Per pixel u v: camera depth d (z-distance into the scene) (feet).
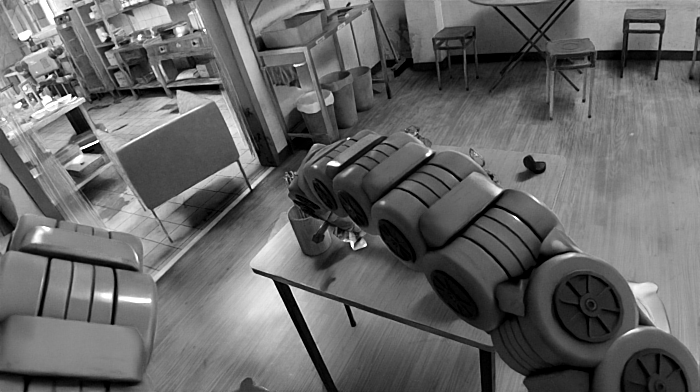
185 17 17.761
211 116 8.681
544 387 1.081
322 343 5.980
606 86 9.996
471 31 11.065
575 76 10.823
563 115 9.371
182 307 7.314
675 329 4.738
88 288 0.838
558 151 8.306
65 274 0.831
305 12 10.412
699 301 4.920
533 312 1.008
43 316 0.757
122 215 10.723
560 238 1.112
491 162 4.279
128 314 0.860
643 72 10.147
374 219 1.387
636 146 7.800
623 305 1.002
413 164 1.368
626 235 6.135
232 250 8.314
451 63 13.623
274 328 6.423
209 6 8.546
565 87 10.448
